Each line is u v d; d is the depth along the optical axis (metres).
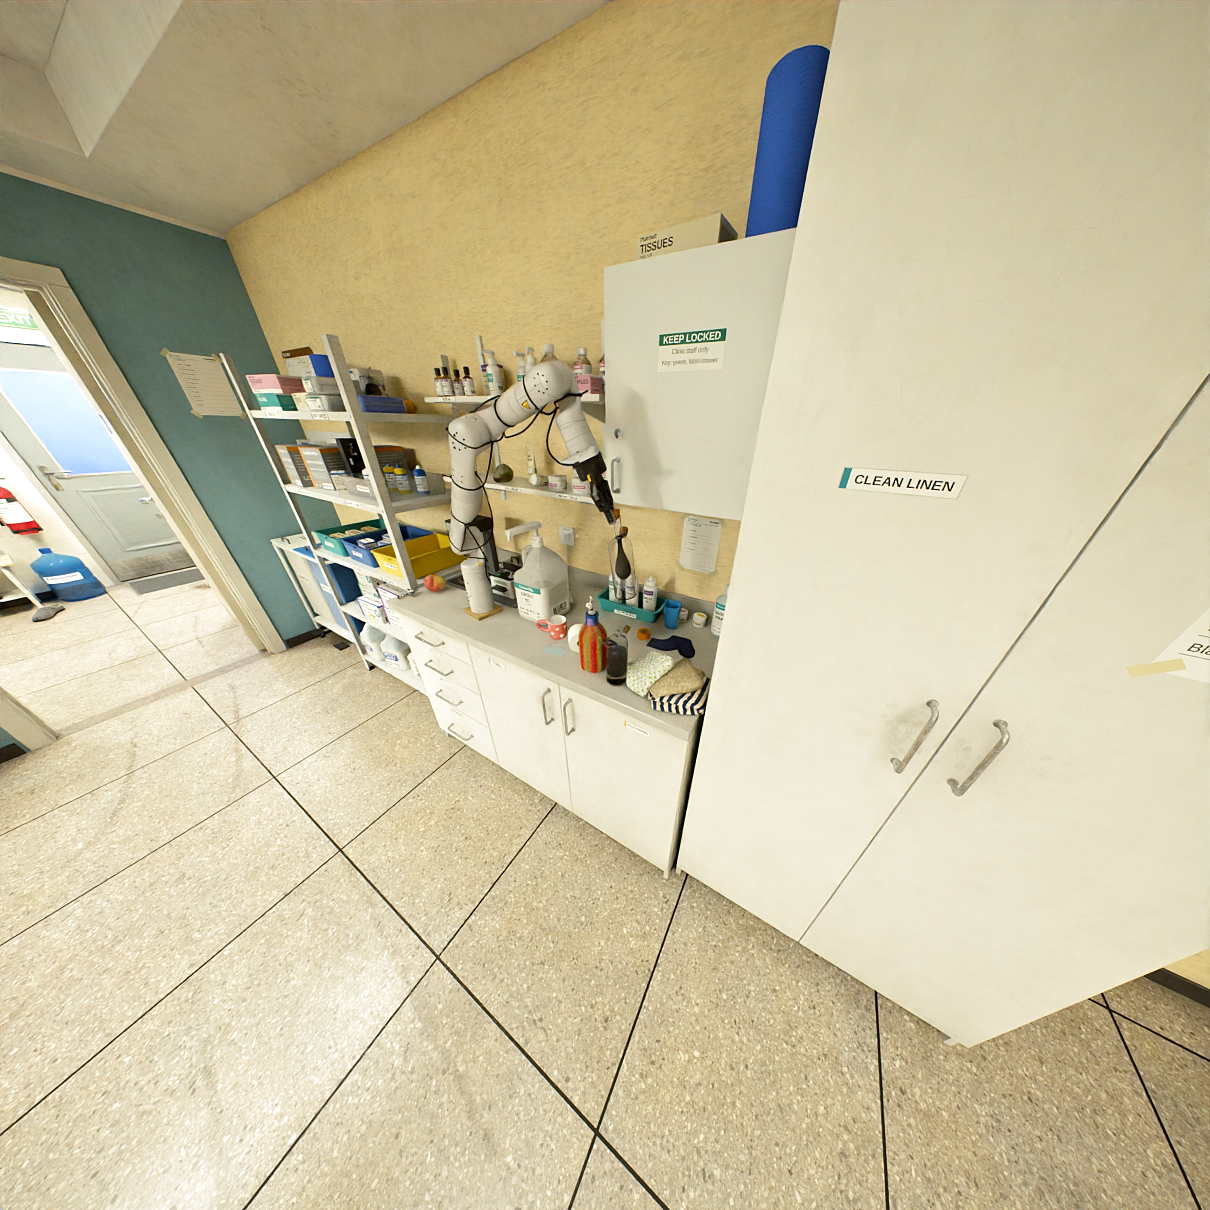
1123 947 0.626
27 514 2.976
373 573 1.716
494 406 0.828
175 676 2.331
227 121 1.165
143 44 0.947
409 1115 0.885
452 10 0.832
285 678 2.337
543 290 1.170
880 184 0.399
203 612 3.082
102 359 1.686
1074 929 0.657
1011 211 0.364
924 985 0.922
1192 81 0.295
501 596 1.499
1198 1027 1.046
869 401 0.483
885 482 0.510
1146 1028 1.043
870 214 0.412
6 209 1.430
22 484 2.990
